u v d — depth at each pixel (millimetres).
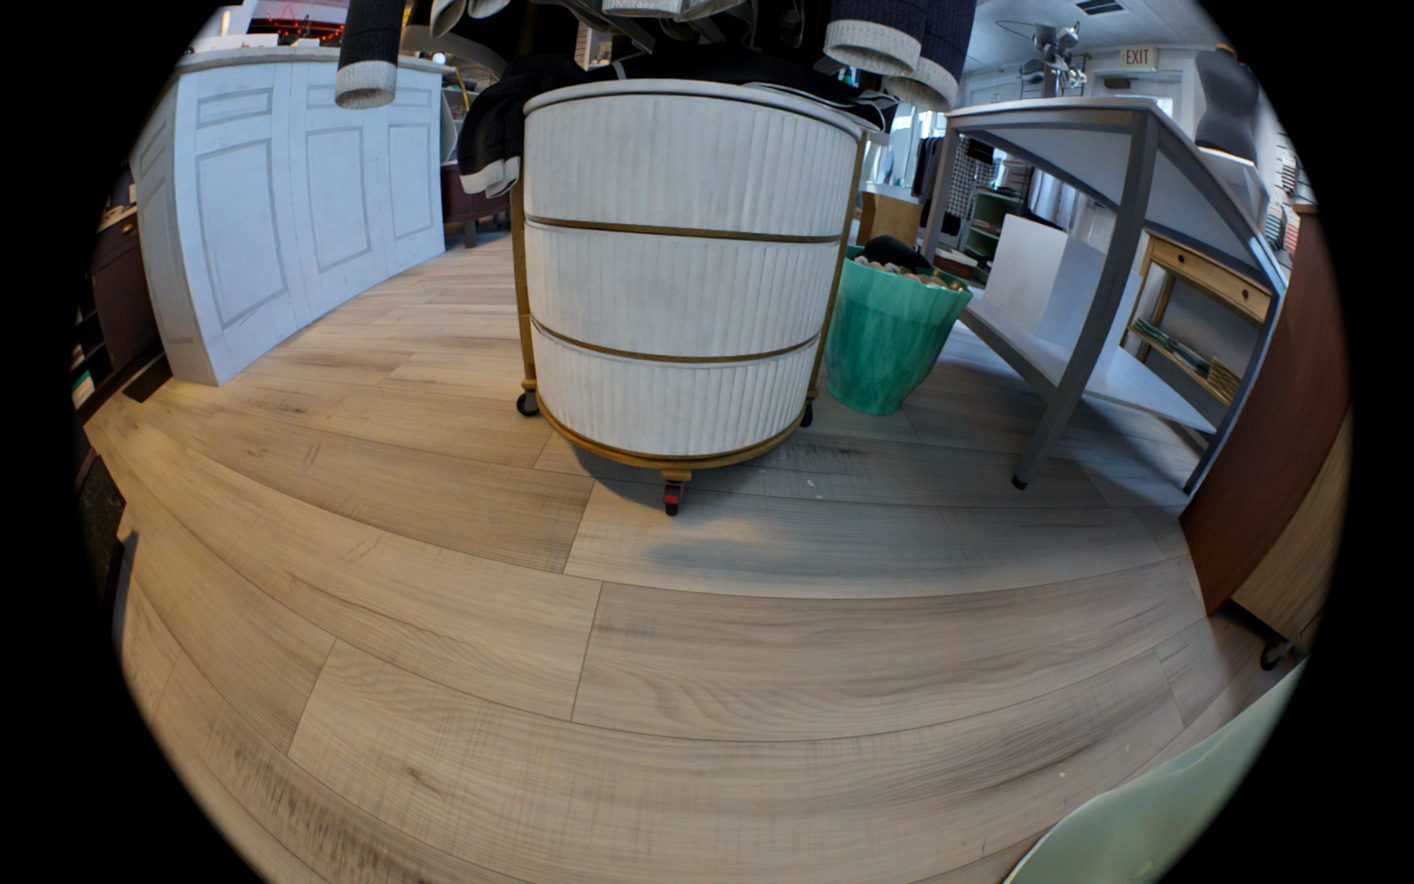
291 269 890
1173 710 232
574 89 299
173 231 337
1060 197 1832
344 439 591
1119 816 100
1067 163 794
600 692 351
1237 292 608
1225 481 435
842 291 730
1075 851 106
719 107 302
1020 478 670
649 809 256
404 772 221
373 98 226
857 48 270
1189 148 241
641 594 459
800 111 321
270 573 332
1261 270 297
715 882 198
